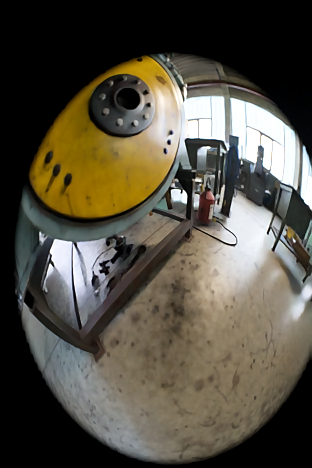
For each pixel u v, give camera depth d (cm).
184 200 160.3
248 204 196.8
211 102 145.7
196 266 69.8
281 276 54.0
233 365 28.5
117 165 20.1
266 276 58.1
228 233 96.8
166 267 70.1
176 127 28.3
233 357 31.2
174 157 37.1
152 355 36.5
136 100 9.8
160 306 52.8
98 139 10.6
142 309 51.4
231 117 151.4
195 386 26.1
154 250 55.2
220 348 36.0
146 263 49.4
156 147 27.7
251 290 53.2
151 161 29.4
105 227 25.5
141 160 26.0
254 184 201.8
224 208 123.9
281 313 33.7
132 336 41.6
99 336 37.9
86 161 11.6
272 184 192.7
